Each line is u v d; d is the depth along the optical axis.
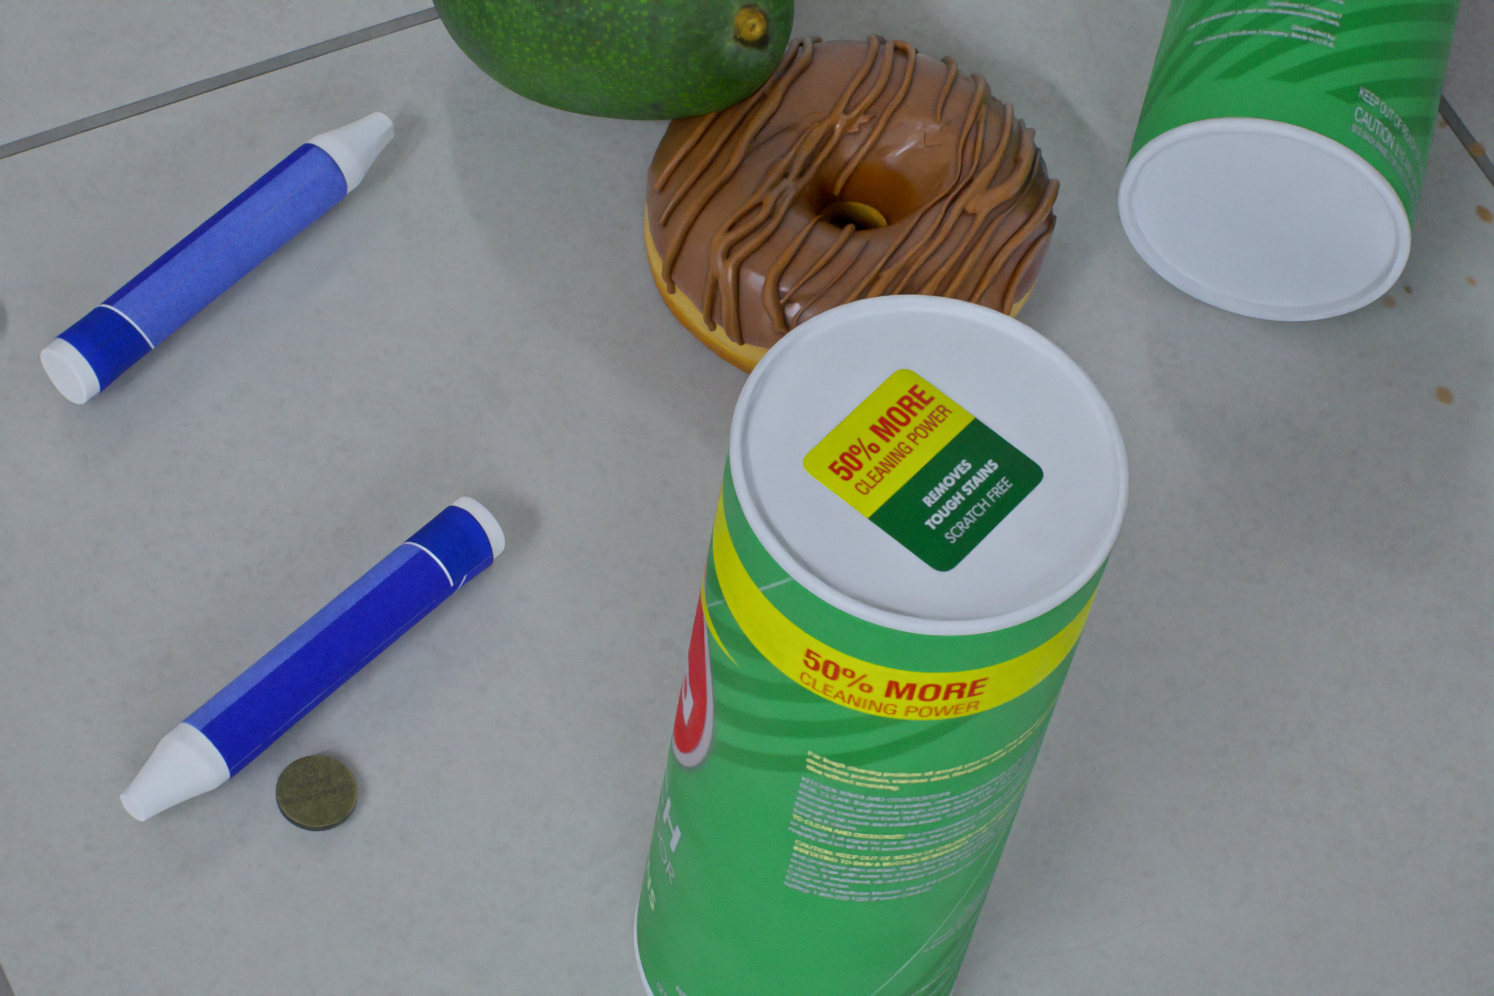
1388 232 0.847
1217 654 0.829
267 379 0.841
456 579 0.804
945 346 0.647
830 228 0.838
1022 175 0.847
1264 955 0.790
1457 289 0.892
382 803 0.787
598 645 0.813
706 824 0.697
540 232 0.871
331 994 0.762
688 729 0.690
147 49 0.888
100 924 0.764
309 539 0.820
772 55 0.836
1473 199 0.908
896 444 0.634
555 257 0.868
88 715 0.790
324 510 0.824
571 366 0.852
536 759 0.796
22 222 0.857
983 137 0.851
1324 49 0.840
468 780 0.792
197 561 0.813
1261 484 0.855
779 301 0.827
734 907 0.709
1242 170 0.844
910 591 0.619
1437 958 0.794
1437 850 0.808
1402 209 0.836
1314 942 0.793
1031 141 0.860
